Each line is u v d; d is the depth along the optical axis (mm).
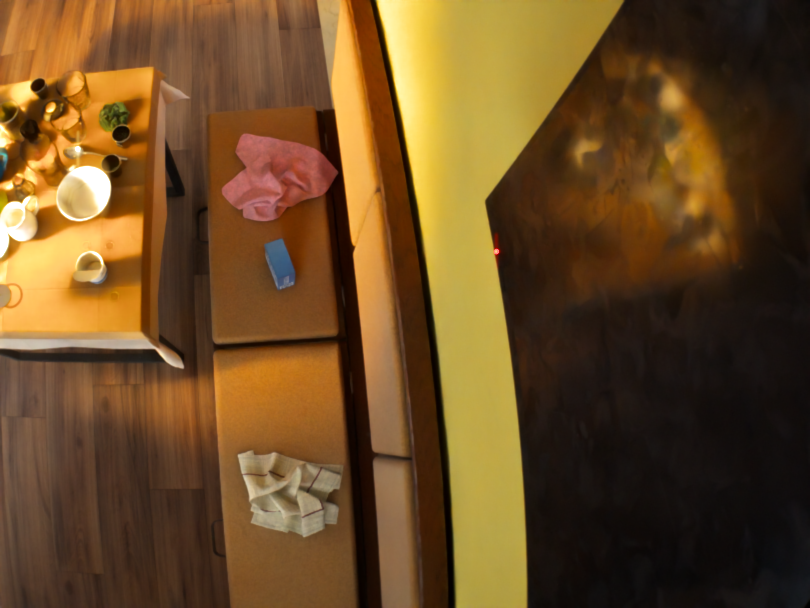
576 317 358
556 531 367
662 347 255
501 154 659
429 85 937
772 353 166
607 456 306
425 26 914
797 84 143
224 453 1448
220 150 1749
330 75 2385
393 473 1048
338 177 1765
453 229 878
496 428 706
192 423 1915
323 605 1295
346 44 1306
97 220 1363
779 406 158
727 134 194
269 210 1666
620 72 279
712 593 173
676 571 209
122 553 1749
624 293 296
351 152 1385
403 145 1169
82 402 1938
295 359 1532
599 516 306
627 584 255
